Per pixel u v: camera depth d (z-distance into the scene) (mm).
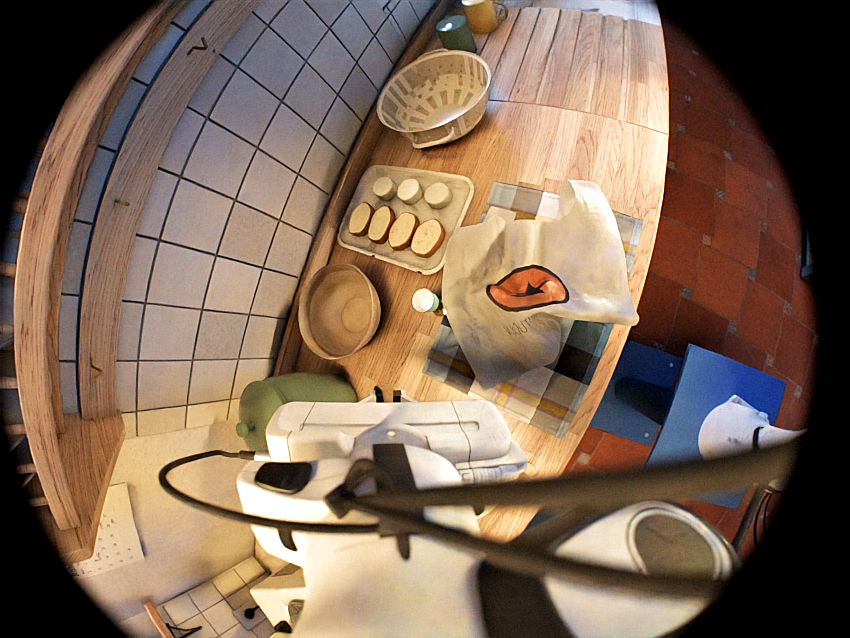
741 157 664
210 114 280
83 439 215
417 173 505
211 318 429
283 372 615
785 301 592
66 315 209
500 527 408
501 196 441
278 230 484
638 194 335
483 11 391
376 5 367
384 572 69
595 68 348
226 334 469
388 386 277
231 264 428
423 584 64
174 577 460
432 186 473
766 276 657
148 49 135
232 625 470
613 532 59
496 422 203
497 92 446
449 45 445
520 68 424
